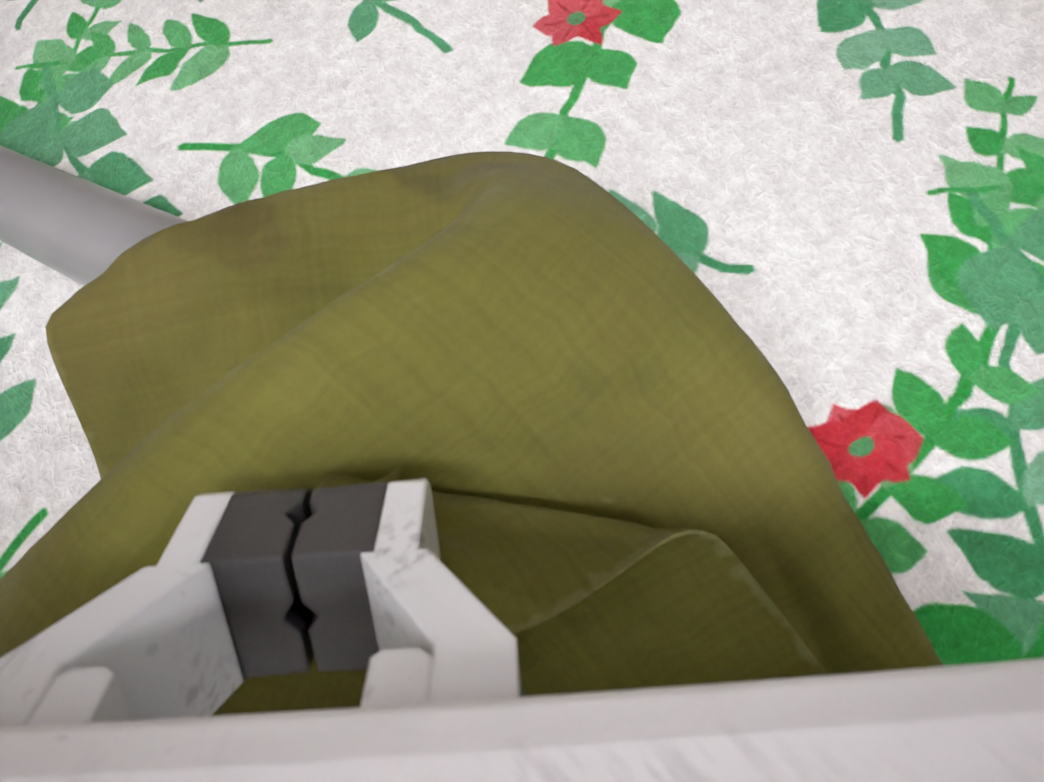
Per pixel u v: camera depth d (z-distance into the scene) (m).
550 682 0.143
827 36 0.201
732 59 0.201
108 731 0.065
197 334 0.159
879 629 0.139
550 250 0.141
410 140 0.202
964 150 0.184
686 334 0.148
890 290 0.172
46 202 0.172
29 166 0.177
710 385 0.150
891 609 0.140
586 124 0.198
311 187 0.168
